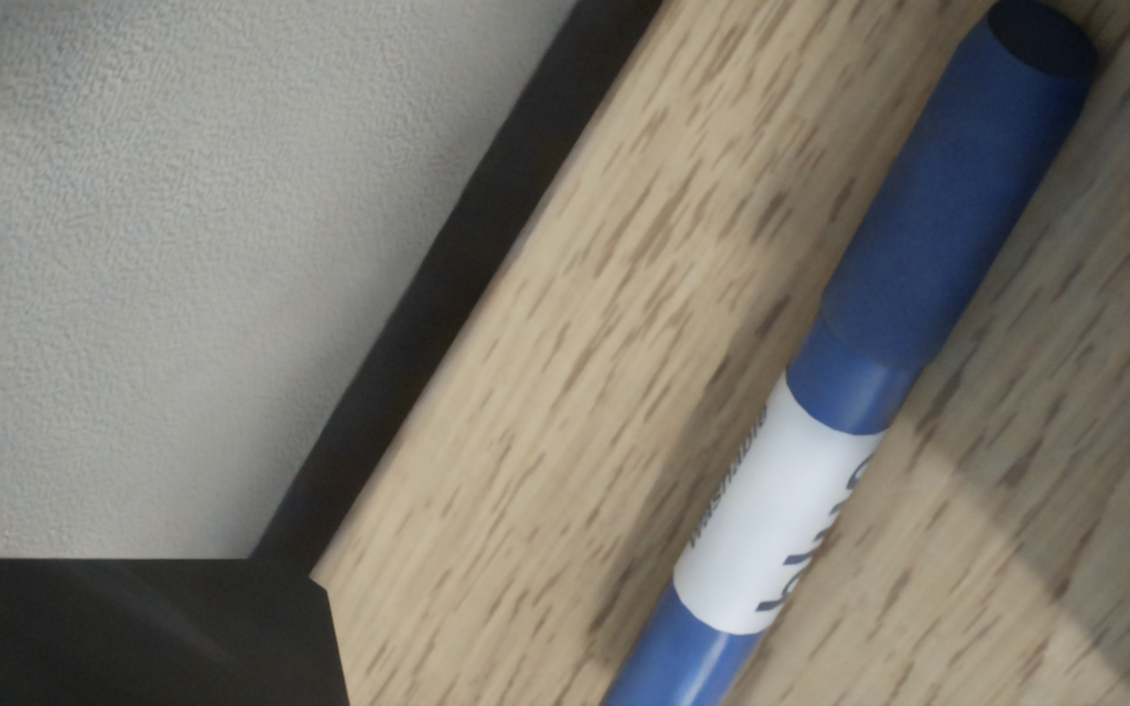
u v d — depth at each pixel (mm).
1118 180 338
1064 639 372
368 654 448
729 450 389
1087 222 343
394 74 351
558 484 410
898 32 346
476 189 425
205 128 310
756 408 384
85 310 322
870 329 347
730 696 409
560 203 387
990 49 323
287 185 349
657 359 390
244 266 359
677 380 389
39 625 53
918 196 335
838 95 355
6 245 288
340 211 376
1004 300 354
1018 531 368
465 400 413
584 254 389
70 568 60
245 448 426
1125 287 344
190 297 350
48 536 375
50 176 284
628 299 388
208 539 449
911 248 339
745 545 374
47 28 257
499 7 366
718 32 361
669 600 388
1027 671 377
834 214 363
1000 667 379
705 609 383
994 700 382
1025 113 323
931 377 365
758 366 380
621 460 401
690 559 383
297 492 475
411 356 470
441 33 355
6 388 319
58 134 277
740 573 377
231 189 333
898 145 353
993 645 379
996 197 332
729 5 358
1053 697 377
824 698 399
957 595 378
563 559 416
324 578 447
